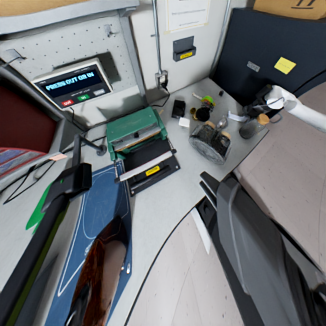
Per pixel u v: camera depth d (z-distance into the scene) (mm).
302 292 120
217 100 777
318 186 859
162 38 562
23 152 310
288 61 435
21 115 319
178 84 861
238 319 596
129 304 274
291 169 916
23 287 179
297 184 854
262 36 522
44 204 227
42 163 483
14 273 185
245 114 582
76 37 360
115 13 404
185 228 713
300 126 1200
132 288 280
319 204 803
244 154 473
